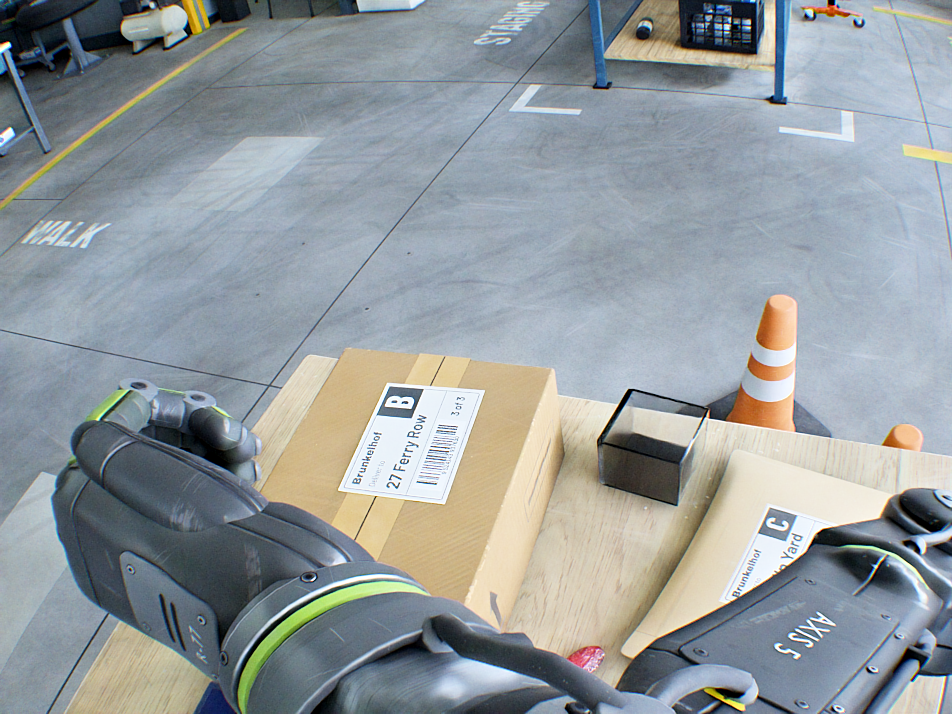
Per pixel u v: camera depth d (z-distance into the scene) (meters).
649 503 0.749
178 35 4.971
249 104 3.792
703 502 0.740
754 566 0.654
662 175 2.741
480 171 2.916
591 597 0.683
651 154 2.859
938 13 3.961
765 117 2.995
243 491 0.199
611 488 0.768
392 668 0.150
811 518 0.682
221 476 0.201
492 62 3.722
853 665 0.193
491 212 2.698
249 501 0.197
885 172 2.614
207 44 4.815
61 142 3.980
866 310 2.106
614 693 0.126
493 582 0.607
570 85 3.402
